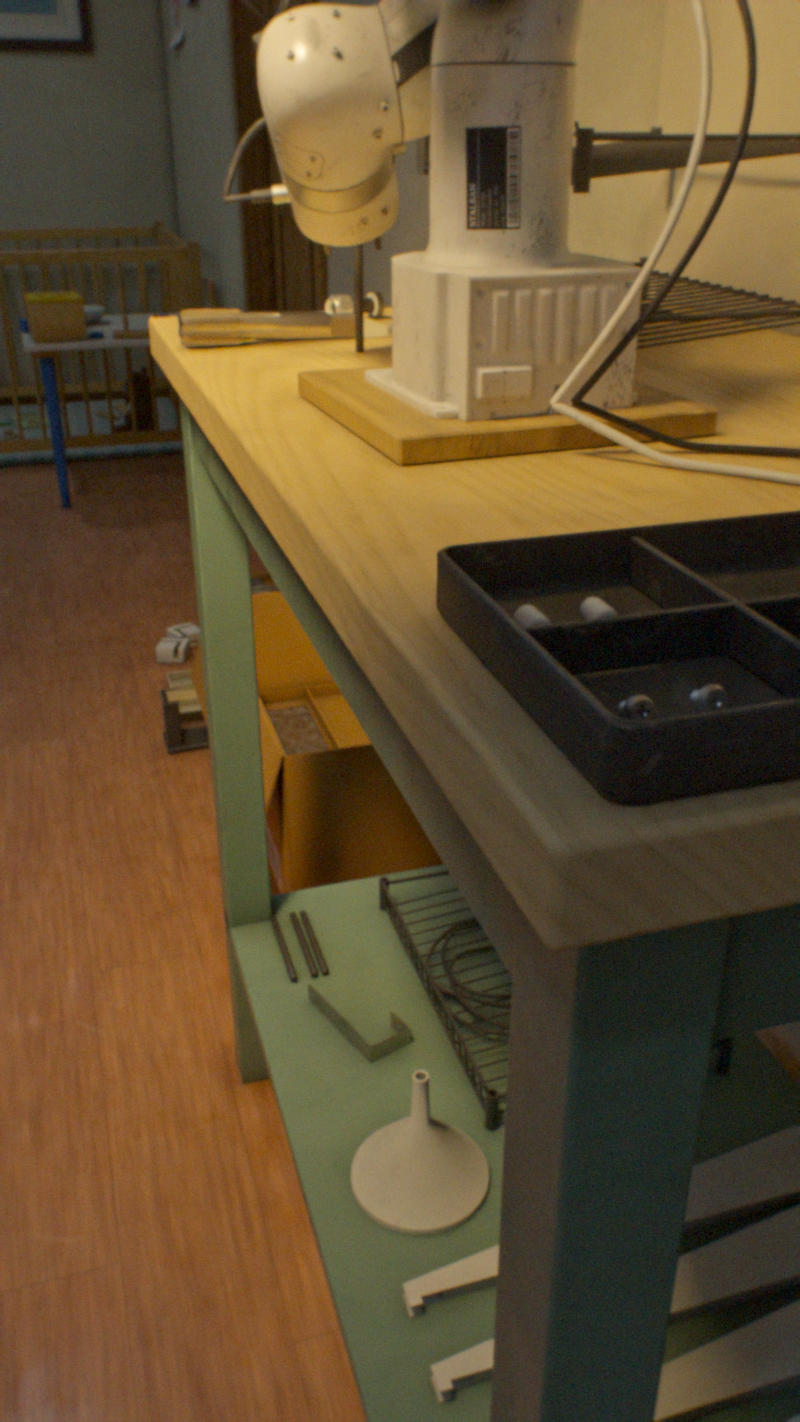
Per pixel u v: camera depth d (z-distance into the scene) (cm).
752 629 36.9
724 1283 90.9
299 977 125.5
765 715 30.4
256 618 206.5
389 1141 99.5
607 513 53.9
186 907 176.8
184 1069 146.4
